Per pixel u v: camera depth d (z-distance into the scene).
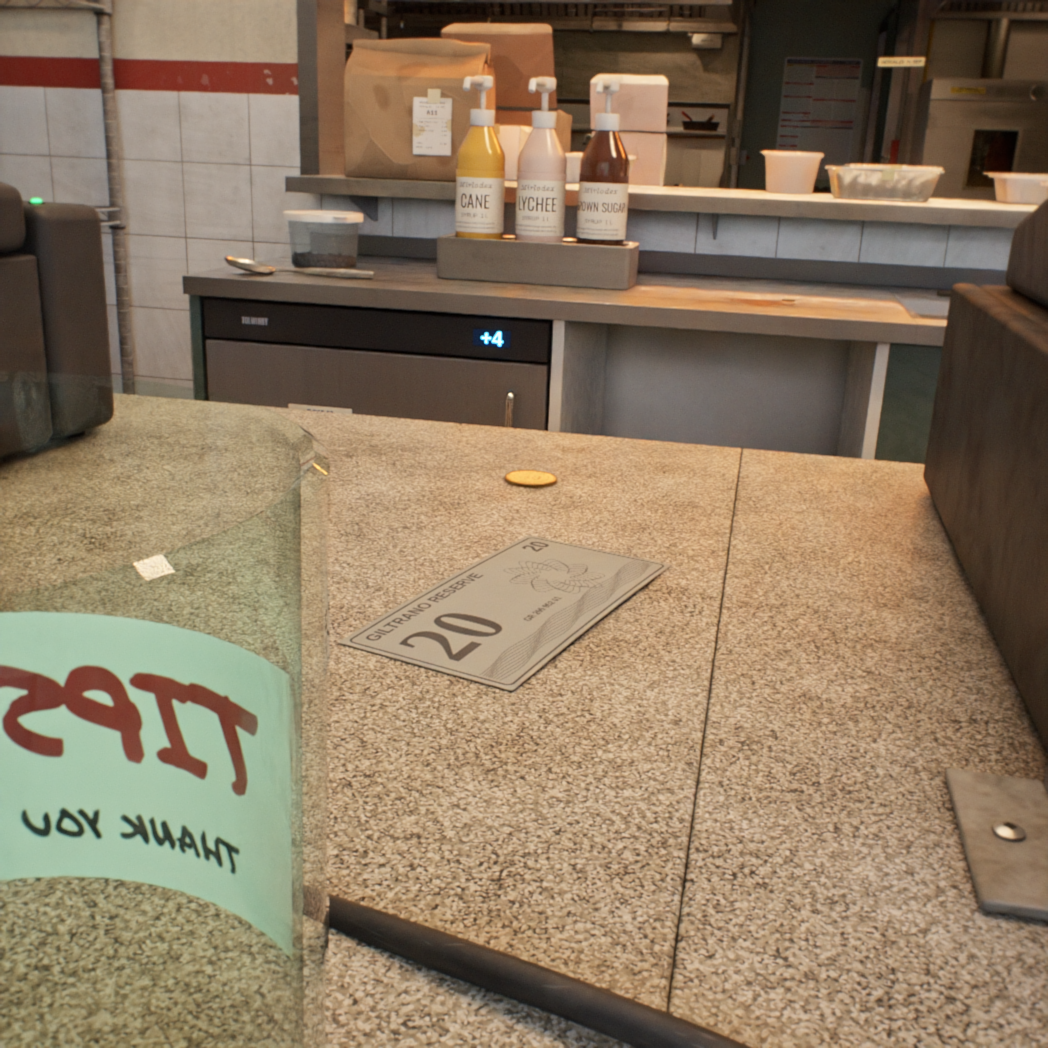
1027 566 0.354
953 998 0.226
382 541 0.476
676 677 0.362
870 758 0.317
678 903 0.252
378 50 2.148
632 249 1.854
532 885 0.256
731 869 0.265
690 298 1.793
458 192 1.903
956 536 0.476
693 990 0.226
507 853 0.267
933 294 1.994
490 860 0.264
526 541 0.481
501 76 2.661
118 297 2.409
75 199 2.416
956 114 6.995
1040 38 7.443
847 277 2.116
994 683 0.367
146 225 2.399
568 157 2.325
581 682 0.356
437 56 2.140
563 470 0.595
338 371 1.840
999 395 0.421
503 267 1.894
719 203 1.969
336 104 2.336
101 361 0.615
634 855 0.269
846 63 9.458
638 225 2.184
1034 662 0.335
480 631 0.387
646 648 0.382
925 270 2.084
